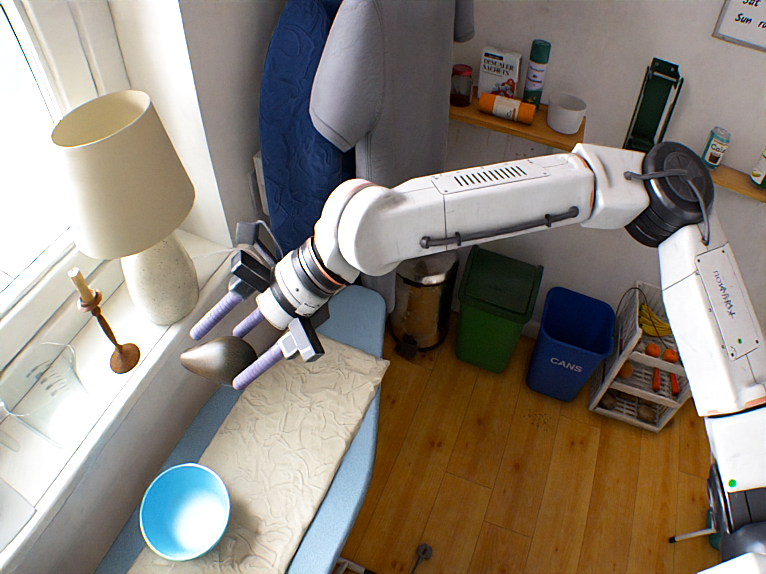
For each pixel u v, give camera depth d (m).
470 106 1.318
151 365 0.672
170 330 0.718
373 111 0.680
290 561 0.628
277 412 0.797
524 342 2.026
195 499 0.671
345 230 0.460
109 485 0.649
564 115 1.195
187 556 0.576
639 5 1.048
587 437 1.715
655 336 1.553
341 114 0.639
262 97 0.690
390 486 1.593
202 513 0.658
